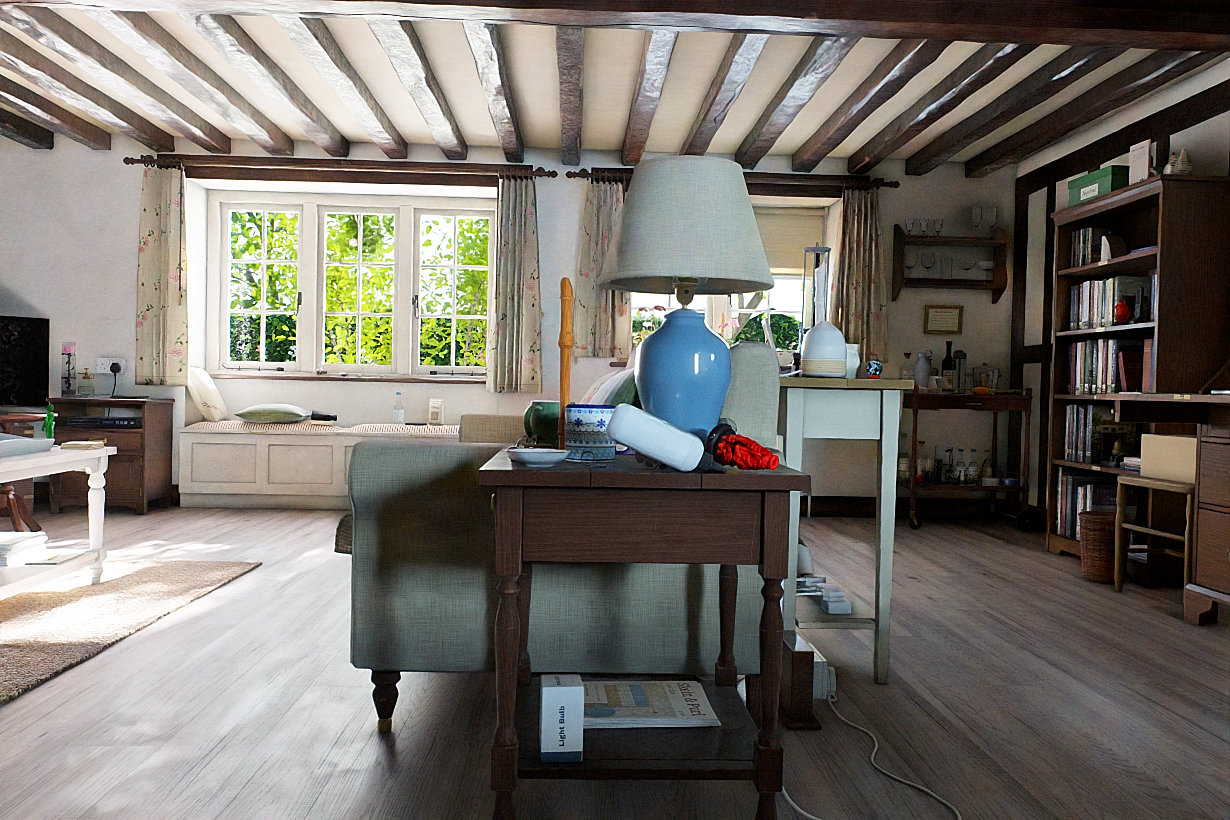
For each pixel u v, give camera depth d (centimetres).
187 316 532.5
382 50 394.6
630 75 419.8
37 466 292.4
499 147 551.6
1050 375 518.9
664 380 155.3
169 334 531.4
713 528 146.8
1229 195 373.3
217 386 576.3
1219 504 306.1
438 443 203.2
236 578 354.7
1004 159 518.5
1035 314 537.3
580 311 547.6
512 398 555.2
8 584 278.2
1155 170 400.8
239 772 180.4
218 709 214.4
